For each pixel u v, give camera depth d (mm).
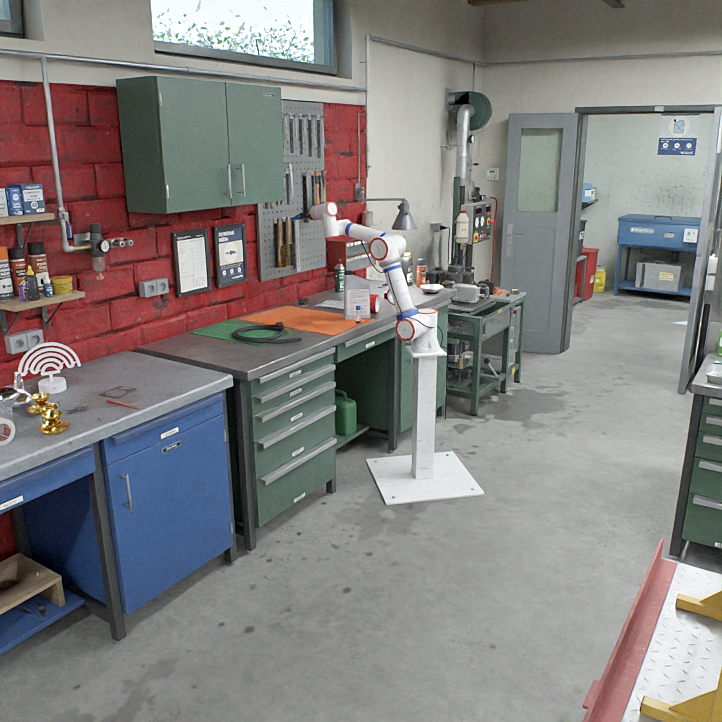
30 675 2404
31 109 2608
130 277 3137
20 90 2565
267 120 3346
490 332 5153
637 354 6108
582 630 2628
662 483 3772
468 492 3671
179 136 2905
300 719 2224
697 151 8093
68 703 2282
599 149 8703
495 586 2903
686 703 1232
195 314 3522
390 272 3441
